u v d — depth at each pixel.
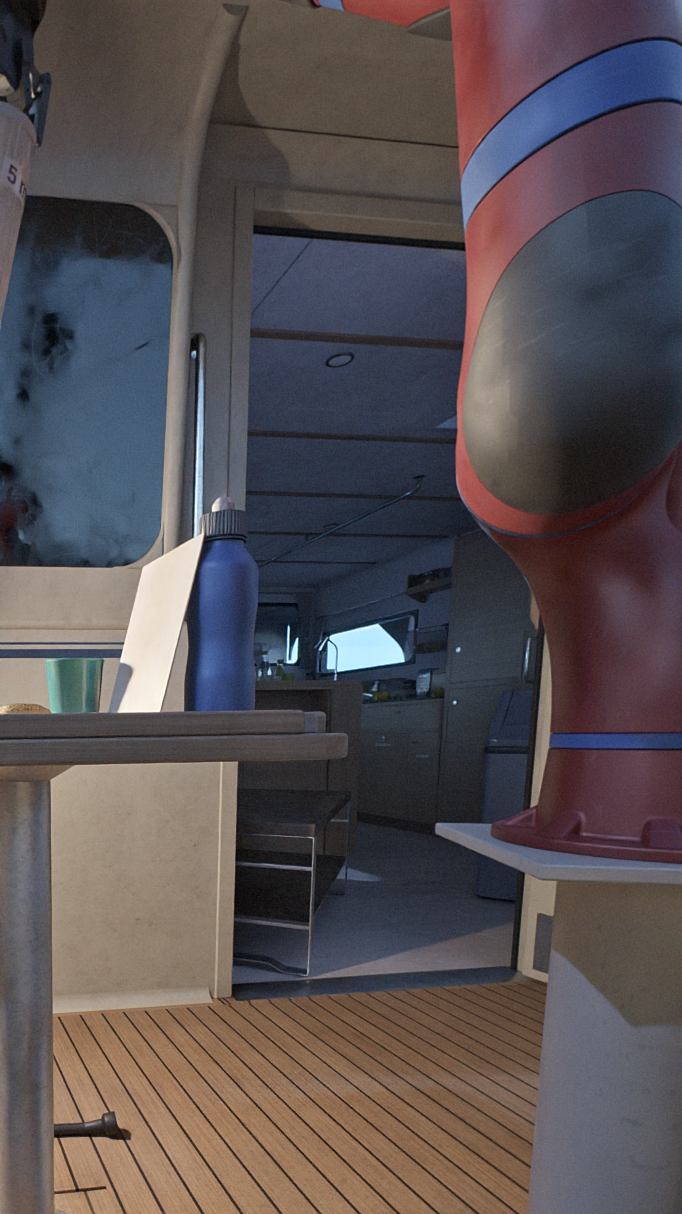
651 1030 0.551
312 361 2.493
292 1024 1.654
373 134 1.552
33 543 1.601
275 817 2.086
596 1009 0.574
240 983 1.942
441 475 3.642
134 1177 1.095
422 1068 1.430
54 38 1.297
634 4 0.367
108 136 1.419
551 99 0.385
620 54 0.369
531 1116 1.248
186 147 1.438
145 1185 1.075
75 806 1.724
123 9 1.262
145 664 0.773
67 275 1.487
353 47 1.340
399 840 4.371
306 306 2.168
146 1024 1.668
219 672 0.705
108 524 1.613
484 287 0.429
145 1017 1.709
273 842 3.519
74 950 1.771
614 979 0.562
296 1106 1.294
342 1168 1.109
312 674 6.200
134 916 1.781
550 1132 0.617
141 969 1.802
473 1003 1.762
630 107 0.372
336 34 1.314
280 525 4.483
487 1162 1.118
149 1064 1.467
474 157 0.425
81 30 1.289
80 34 1.295
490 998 1.793
